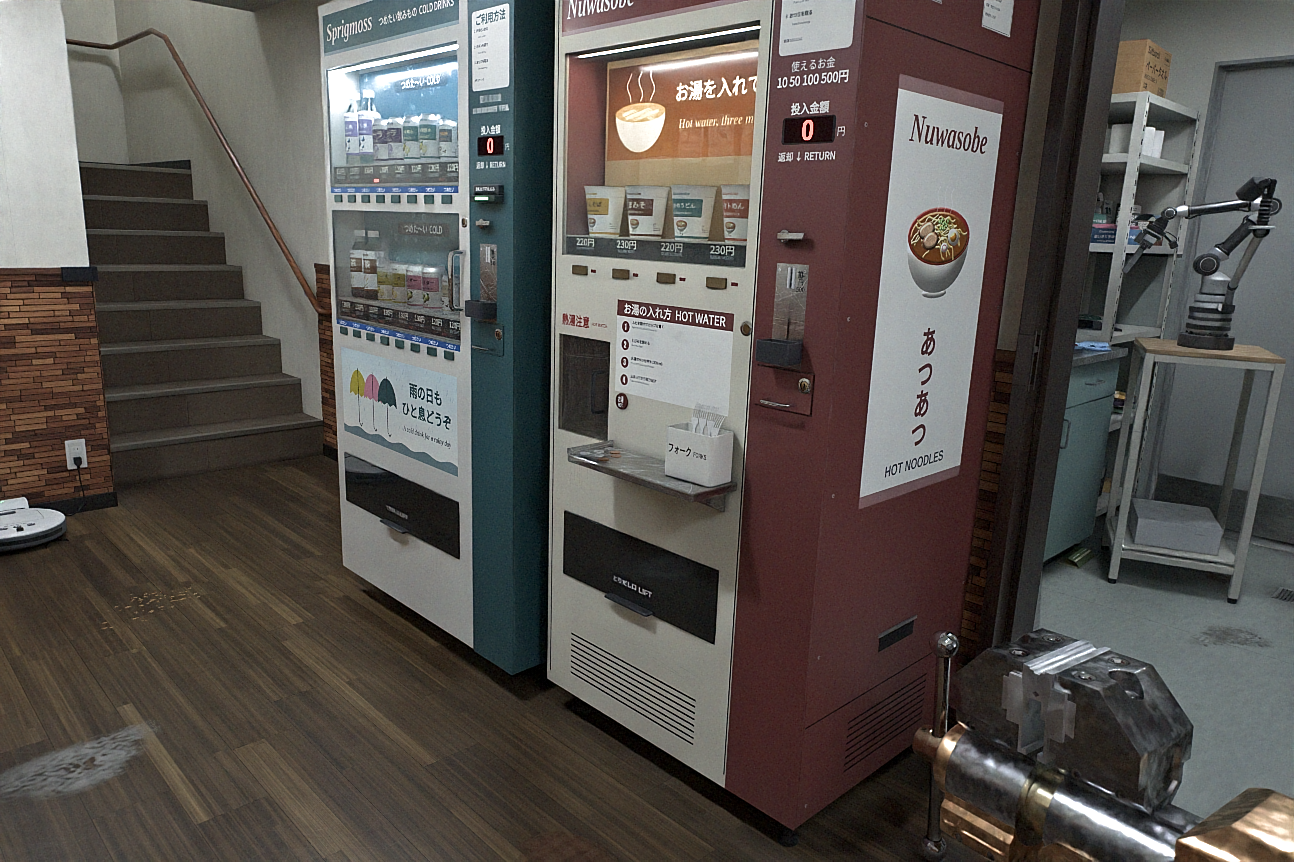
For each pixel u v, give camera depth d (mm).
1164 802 1416
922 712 2063
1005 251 1912
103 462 3698
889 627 1867
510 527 2218
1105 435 3492
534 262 2106
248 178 4941
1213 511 4018
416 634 2707
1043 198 1822
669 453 1741
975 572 2100
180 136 5639
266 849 1770
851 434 1620
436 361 2368
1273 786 2103
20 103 3288
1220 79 3755
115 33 6293
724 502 1760
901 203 1589
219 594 2937
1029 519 2002
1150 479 4145
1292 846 1209
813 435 1586
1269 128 3684
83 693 2310
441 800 1939
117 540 3378
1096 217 3609
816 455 1587
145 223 5235
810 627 1648
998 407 2008
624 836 1846
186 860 1732
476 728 2218
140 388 4373
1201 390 3989
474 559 2362
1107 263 4120
